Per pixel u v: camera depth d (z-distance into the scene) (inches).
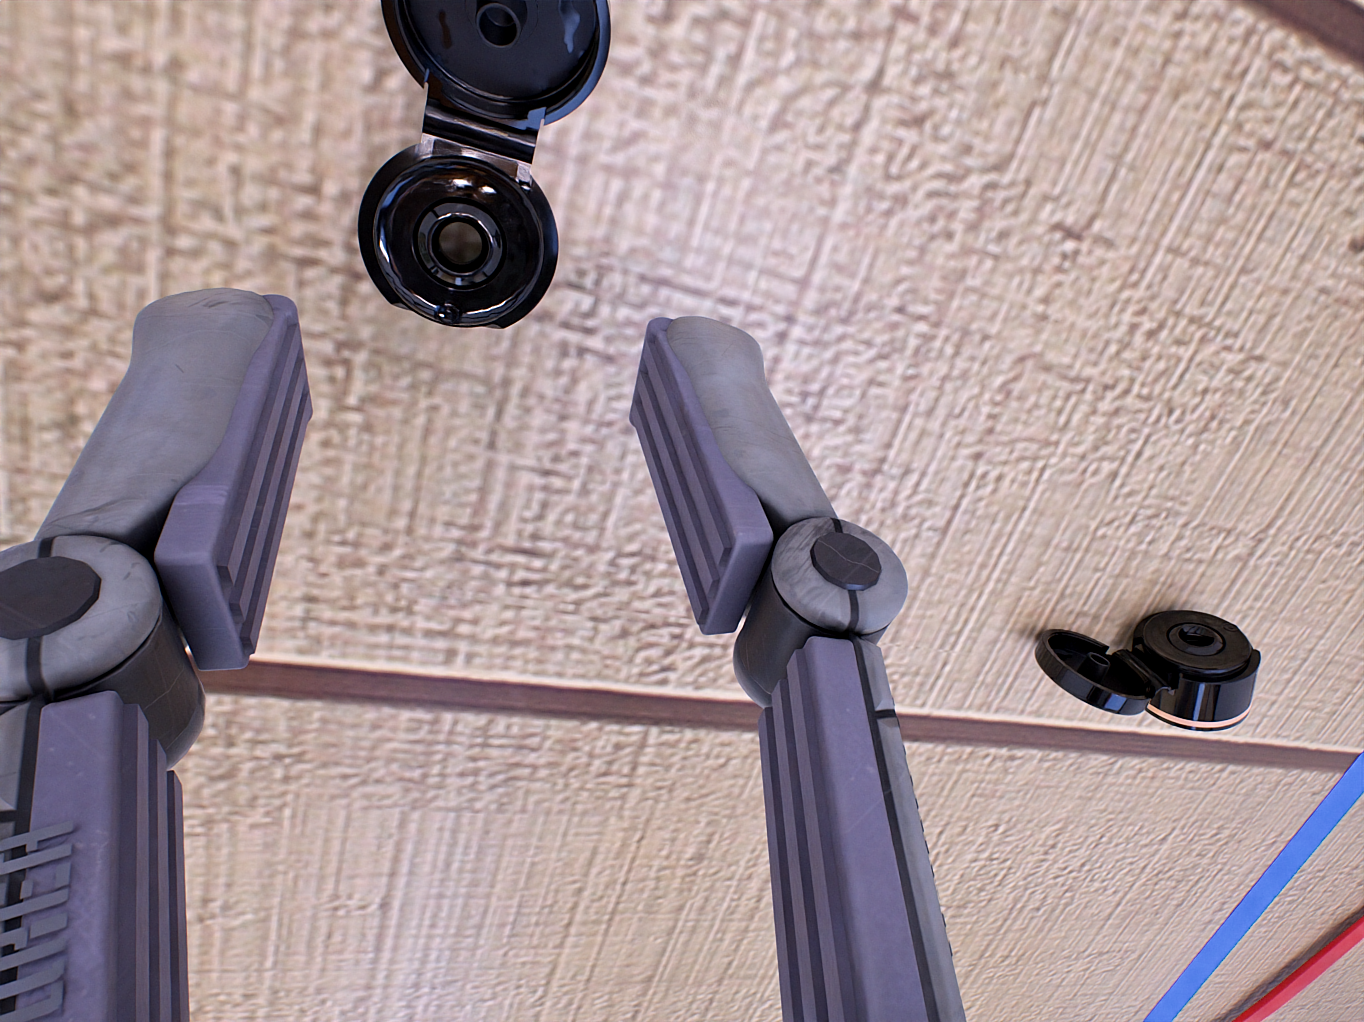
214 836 7.26
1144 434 7.72
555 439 6.29
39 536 2.05
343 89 4.89
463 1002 9.20
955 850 10.15
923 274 6.40
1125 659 8.47
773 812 2.35
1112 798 10.48
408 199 4.52
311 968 8.35
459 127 4.56
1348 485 8.78
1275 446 8.23
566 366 6.04
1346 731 11.13
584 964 9.41
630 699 7.69
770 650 2.65
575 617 7.11
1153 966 13.03
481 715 7.36
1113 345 7.16
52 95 4.57
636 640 7.38
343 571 6.37
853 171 5.88
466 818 7.90
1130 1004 13.48
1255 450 8.19
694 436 2.98
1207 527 8.54
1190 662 8.13
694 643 7.56
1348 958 14.87
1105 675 8.44
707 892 9.34
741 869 9.29
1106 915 11.87
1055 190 6.34
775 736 2.53
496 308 4.92
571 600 7.01
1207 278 7.07
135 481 2.17
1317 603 9.62
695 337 3.35
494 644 7.03
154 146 4.79
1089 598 8.60
